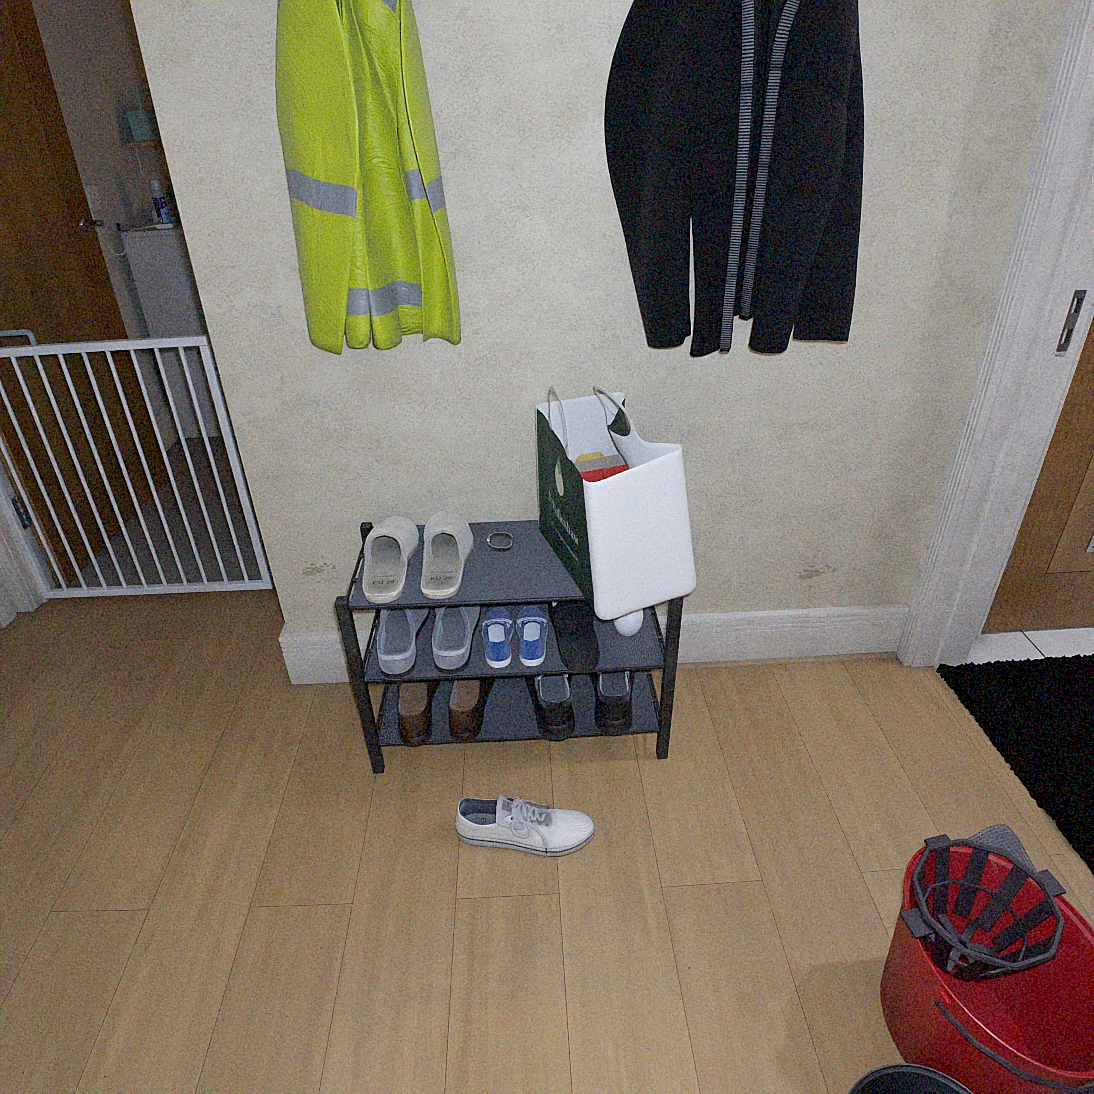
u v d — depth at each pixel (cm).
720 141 110.1
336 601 133.0
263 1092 105.2
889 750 159.6
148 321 289.9
